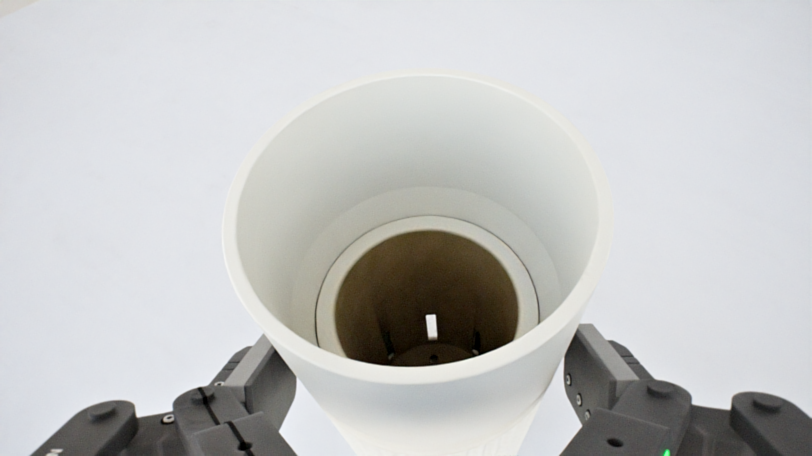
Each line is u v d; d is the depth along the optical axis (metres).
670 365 0.260
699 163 0.333
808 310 0.271
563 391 0.257
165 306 0.300
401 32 0.434
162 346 0.286
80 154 0.378
